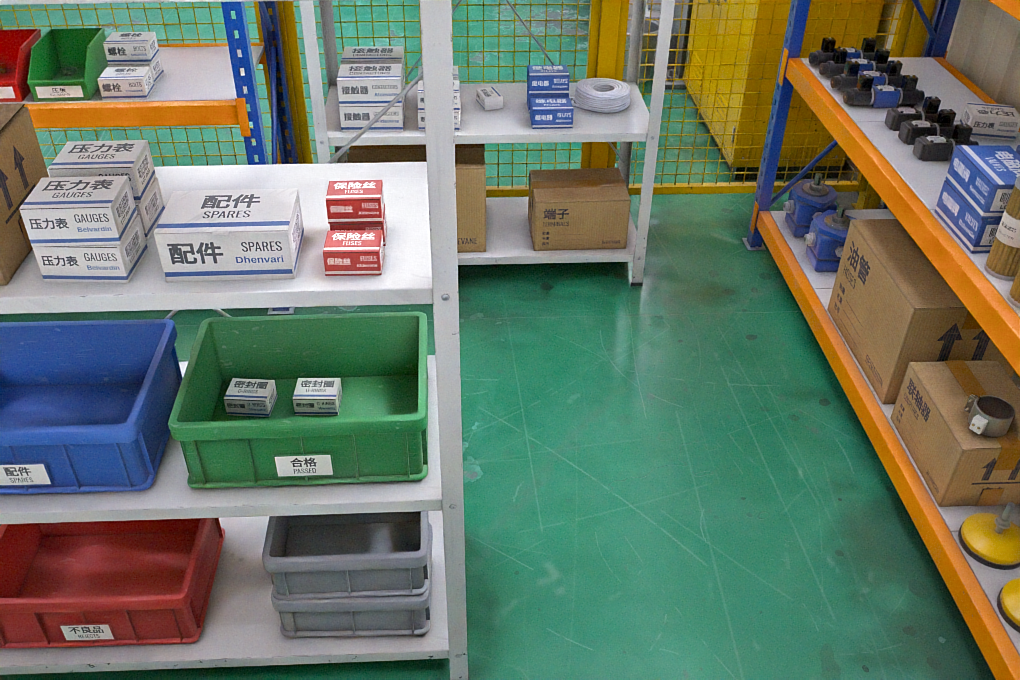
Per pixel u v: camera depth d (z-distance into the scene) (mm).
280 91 3017
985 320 1805
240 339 1720
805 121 3511
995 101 2647
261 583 1926
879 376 2366
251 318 1700
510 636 1972
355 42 4854
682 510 2264
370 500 1547
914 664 1925
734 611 2028
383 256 1353
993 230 1896
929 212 2070
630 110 2854
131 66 2575
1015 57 2562
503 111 2837
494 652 1940
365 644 1812
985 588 1897
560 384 2642
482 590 2067
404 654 1805
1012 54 2562
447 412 1430
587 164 3254
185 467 1603
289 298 1293
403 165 1595
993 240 1911
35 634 1772
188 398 1545
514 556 2145
